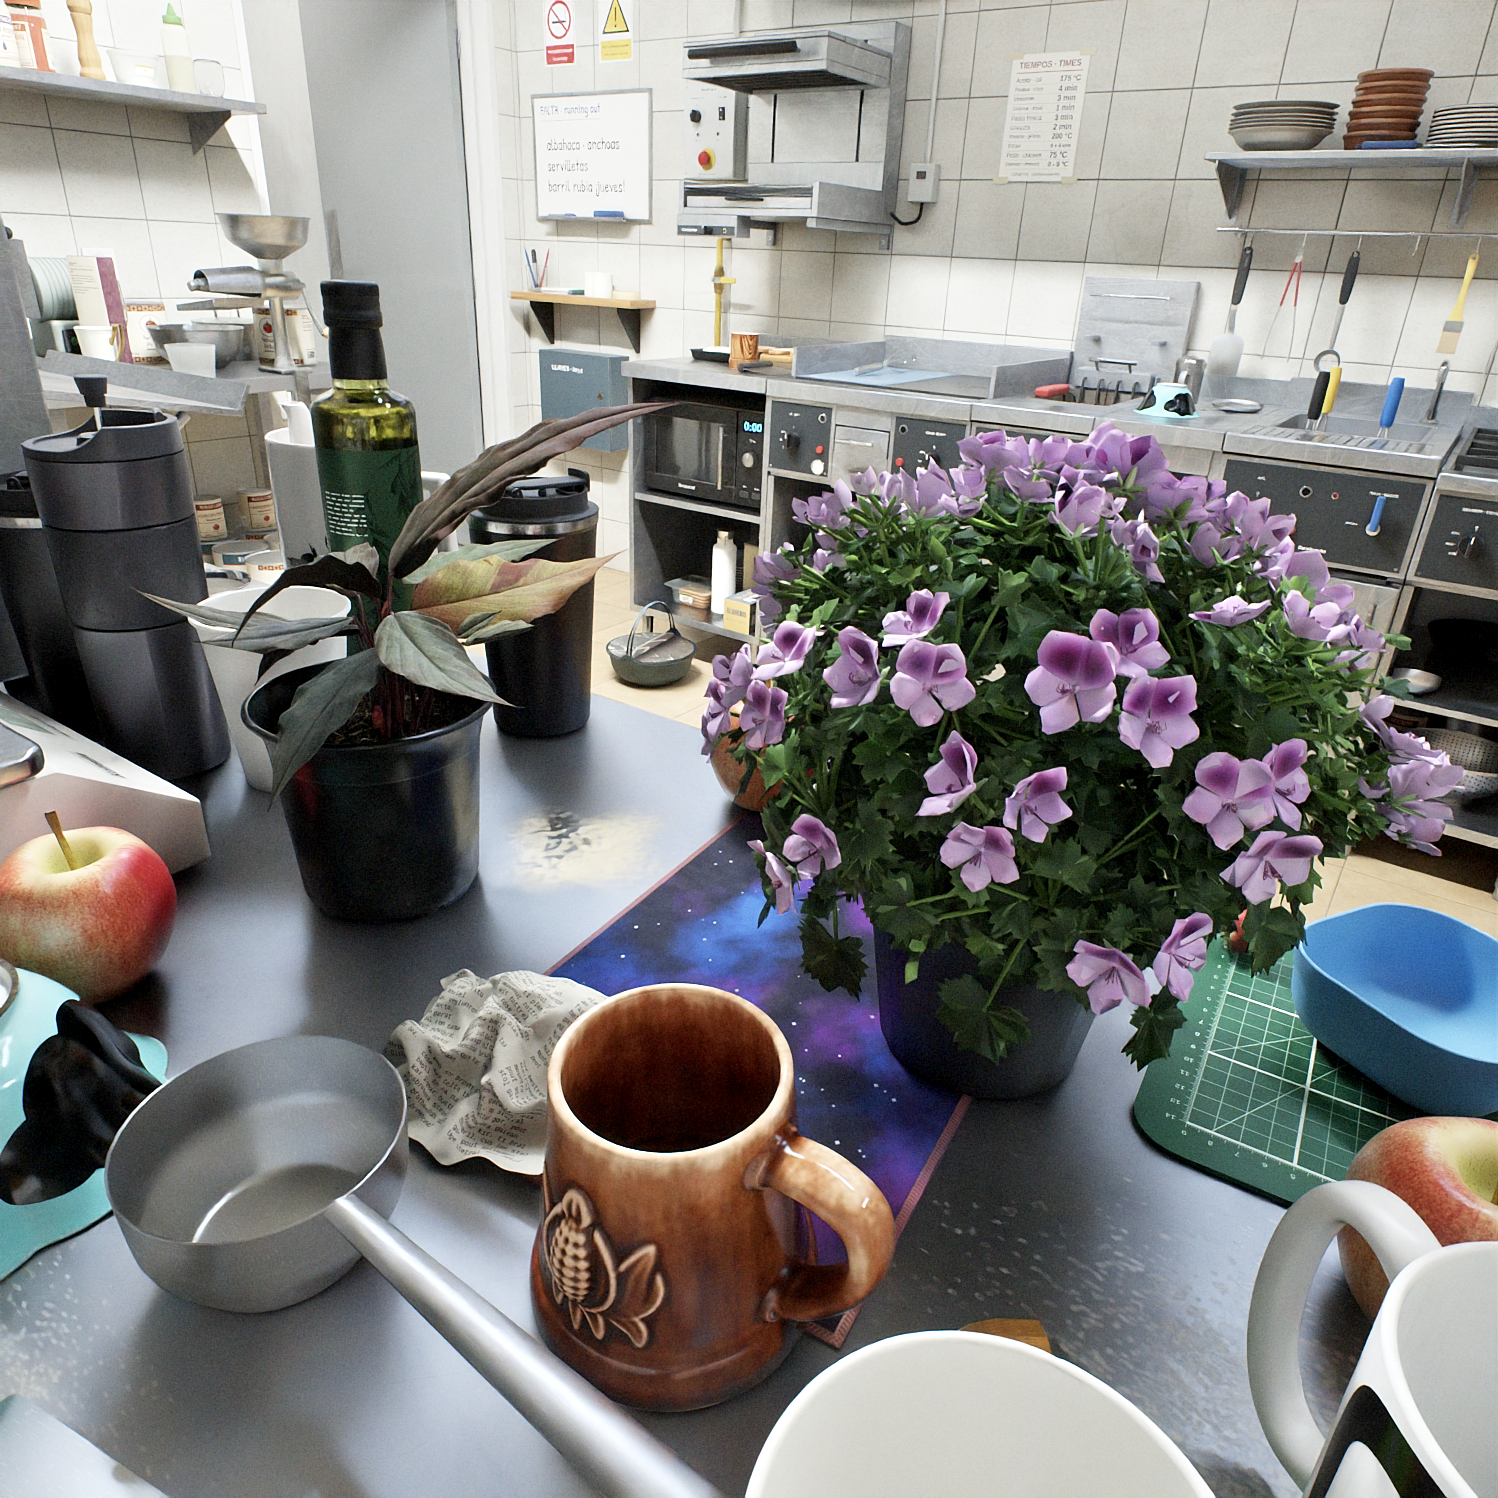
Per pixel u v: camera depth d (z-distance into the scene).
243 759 0.643
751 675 0.367
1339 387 2.605
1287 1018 0.485
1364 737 0.377
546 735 0.733
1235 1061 0.457
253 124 3.088
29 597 0.645
